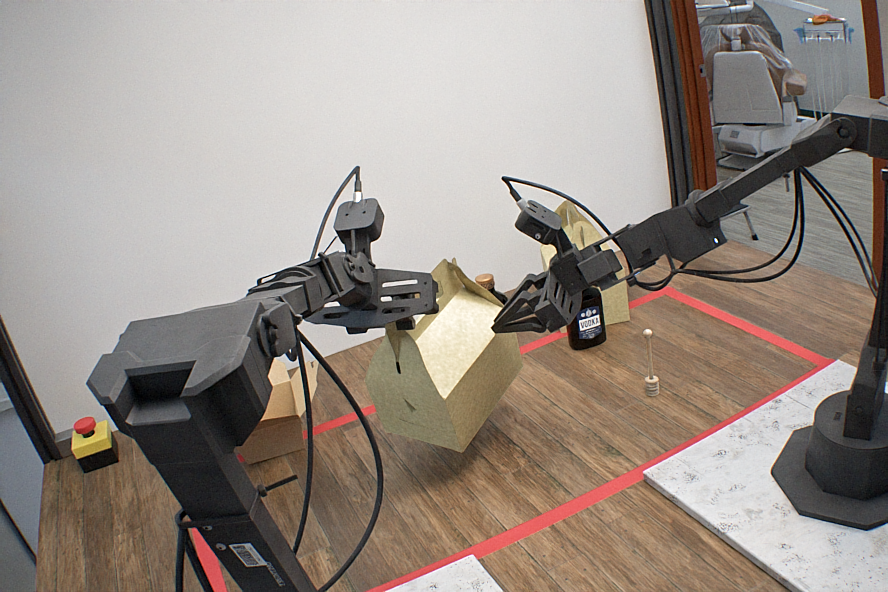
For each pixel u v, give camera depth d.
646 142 1.542
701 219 0.758
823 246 3.465
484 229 1.445
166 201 1.186
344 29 1.220
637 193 1.571
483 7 1.307
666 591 0.705
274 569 0.435
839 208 0.761
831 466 0.727
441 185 1.381
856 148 0.594
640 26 1.452
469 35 1.313
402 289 0.803
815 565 0.660
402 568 0.824
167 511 1.003
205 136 1.181
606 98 1.470
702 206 0.750
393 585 0.799
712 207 0.743
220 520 0.402
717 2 4.907
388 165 1.328
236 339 0.379
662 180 1.589
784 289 1.268
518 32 1.349
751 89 4.512
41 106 1.051
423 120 1.328
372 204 0.811
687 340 1.180
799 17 5.488
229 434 0.390
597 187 1.524
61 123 1.074
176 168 1.177
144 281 1.209
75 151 1.097
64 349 1.180
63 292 1.154
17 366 1.116
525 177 1.448
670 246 0.797
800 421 0.889
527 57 1.373
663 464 0.882
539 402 1.104
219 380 0.358
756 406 0.969
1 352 1.104
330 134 1.268
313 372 1.126
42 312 1.147
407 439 1.080
